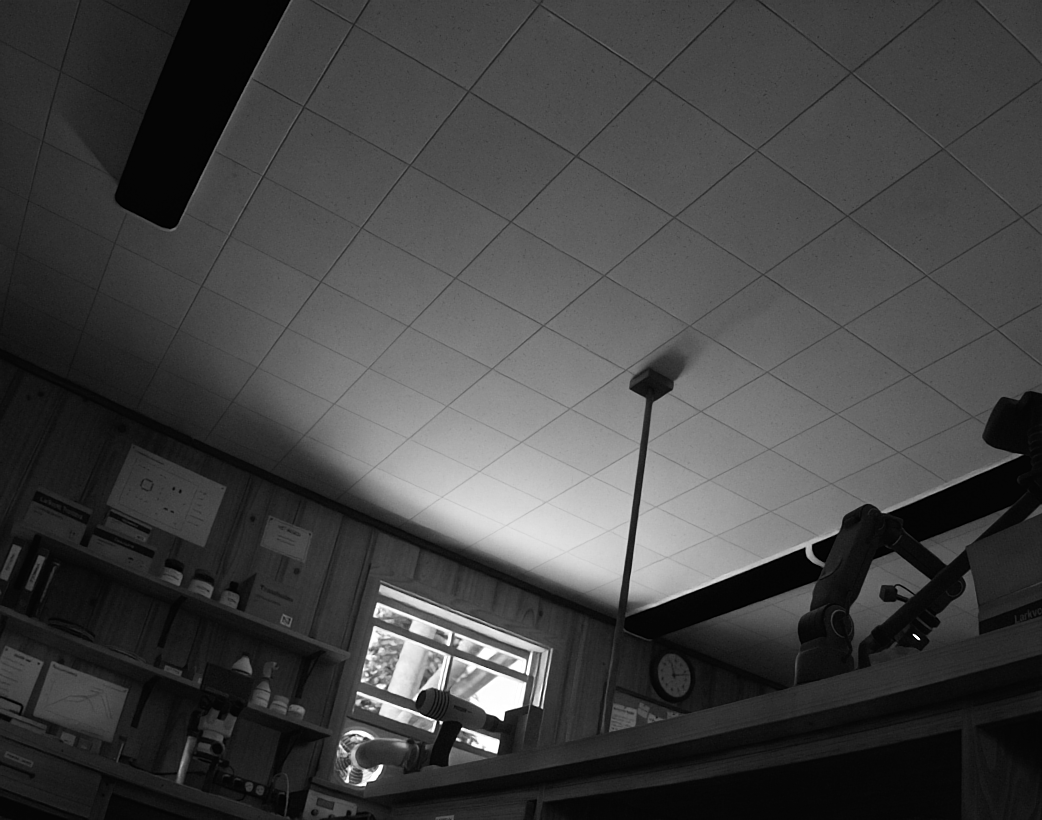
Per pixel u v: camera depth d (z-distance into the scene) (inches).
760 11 75.22
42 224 113.81
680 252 100.41
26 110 97.52
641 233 99.13
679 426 127.07
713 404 121.71
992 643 34.96
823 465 128.89
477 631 173.07
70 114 97.22
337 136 94.76
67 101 95.66
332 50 85.82
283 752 141.79
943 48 74.35
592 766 55.64
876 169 86.40
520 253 104.81
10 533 132.47
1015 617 39.54
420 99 89.21
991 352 104.01
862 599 161.15
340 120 92.91
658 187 93.47
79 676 130.14
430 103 89.43
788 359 111.73
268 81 89.99
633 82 83.60
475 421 134.57
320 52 86.21
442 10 80.48
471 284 110.50
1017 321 99.10
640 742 51.22
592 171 93.25
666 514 147.32
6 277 124.75
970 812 34.39
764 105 83.02
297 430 145.38
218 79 86.91
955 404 112.92
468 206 100.14
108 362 138.69
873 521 62.53
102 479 143.39
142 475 147.15
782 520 143.03
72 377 144.42
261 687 140.12
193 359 133.86
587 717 173.71
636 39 79.78
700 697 189.47
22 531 128.68
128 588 139.20
